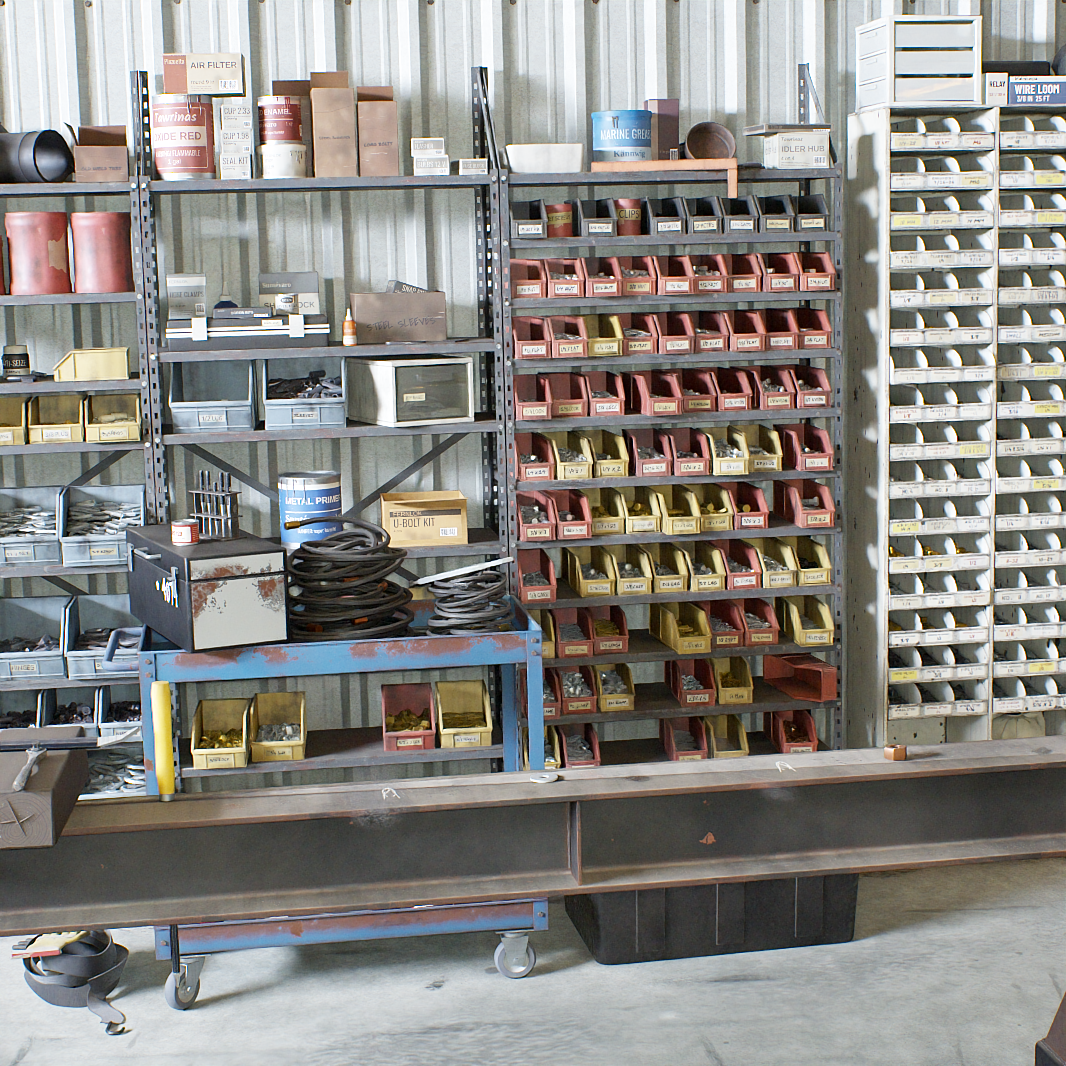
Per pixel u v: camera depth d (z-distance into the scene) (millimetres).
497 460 4954
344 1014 4288
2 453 4759
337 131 4804
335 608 4621
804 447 5295
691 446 5270
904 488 5154
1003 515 5207
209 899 2932
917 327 5148
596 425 4982
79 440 4794
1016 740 3177
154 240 5052
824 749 5300
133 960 4646
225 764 4941
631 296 4946
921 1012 4218
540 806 2998
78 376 4772
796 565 5163
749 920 4582
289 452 5251
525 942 4450
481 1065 4002
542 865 3013
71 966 4356
